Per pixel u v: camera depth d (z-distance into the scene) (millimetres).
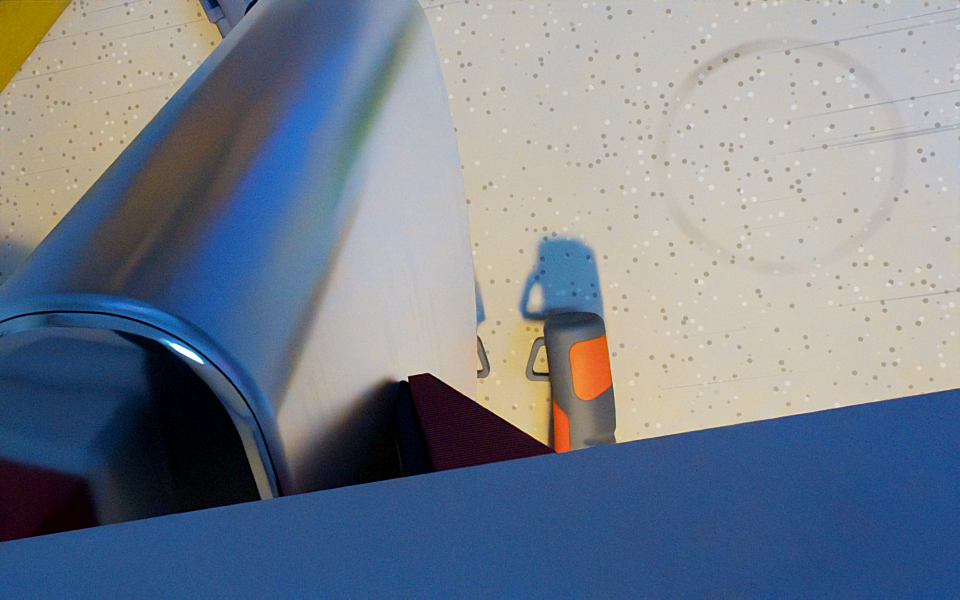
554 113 461
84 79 515
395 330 114
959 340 427
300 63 122
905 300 431
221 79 118
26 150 525
